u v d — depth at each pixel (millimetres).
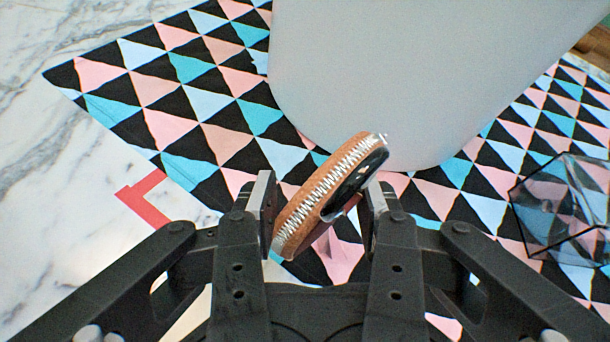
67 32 363
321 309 79
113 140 303
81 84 328
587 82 544
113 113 318
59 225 253
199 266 108
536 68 246
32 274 232
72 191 269
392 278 79
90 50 356
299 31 273
